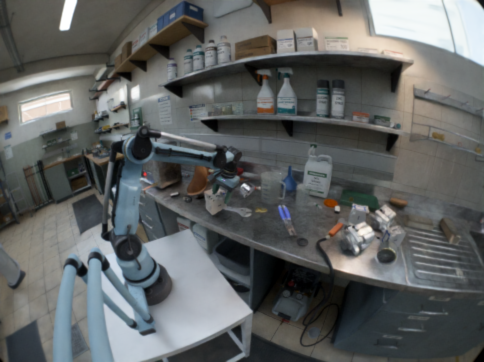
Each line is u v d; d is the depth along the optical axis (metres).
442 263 0.294
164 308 0.388
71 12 0.618
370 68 0.591
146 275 0.388
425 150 0.553
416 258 0.376
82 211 2.283
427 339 0.225
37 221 1.788
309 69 0.793
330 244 0.549
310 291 0.785
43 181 2.301
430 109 0.468
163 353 0.255
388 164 0.693
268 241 0.601
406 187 0.677
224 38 0.857
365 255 0.464
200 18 0.952
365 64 0.557
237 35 0.930
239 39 0.937
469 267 0.191
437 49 0.327
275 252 0.563
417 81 0.463
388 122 0.554
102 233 0.365
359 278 0.401
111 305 0.205
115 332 0.274
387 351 0.381
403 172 0.671
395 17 0.411
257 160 1.208
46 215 2.018
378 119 0.578
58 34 0.847
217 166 0.524
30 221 1.733
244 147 1.191
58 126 2.419
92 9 0.803
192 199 0.919
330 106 0.812
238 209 0.792
